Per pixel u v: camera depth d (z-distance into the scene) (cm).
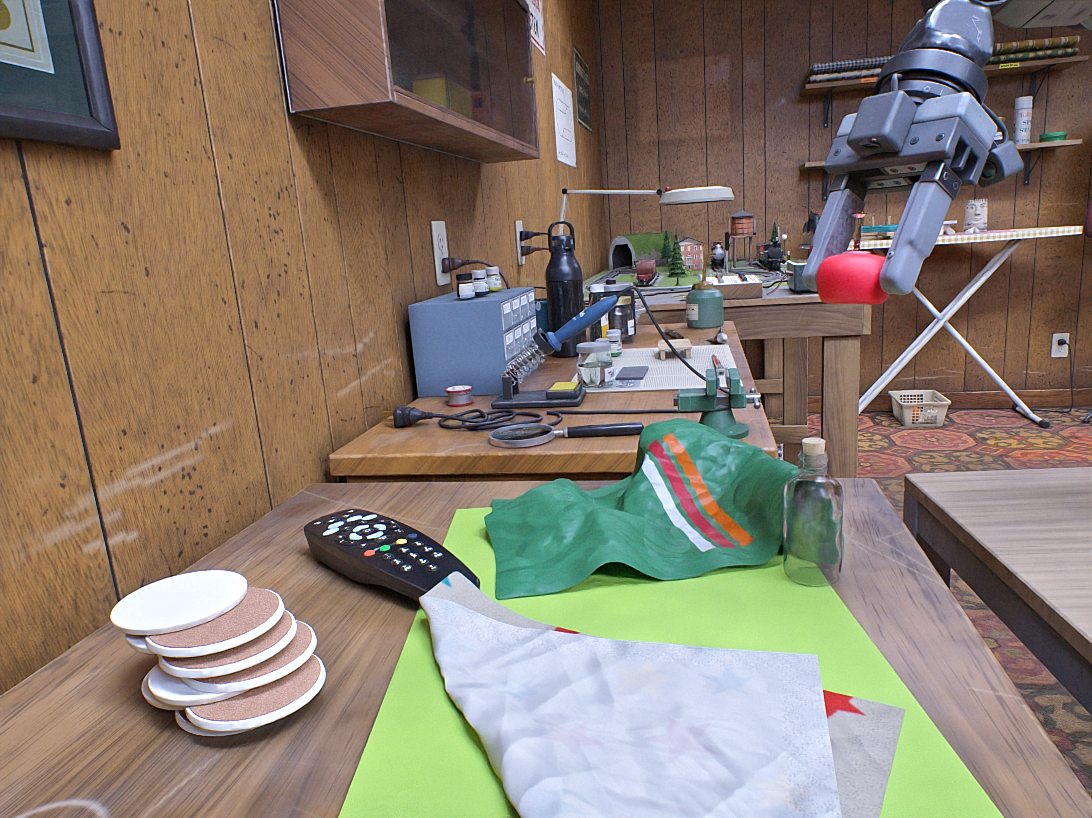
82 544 58.5
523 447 90.6
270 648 43.6
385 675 46.9
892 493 276.3
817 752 36.7
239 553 67.6
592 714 40.8
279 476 85.9
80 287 59.0
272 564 64.7
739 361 134.4
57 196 57.1
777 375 386.2
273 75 86.9
